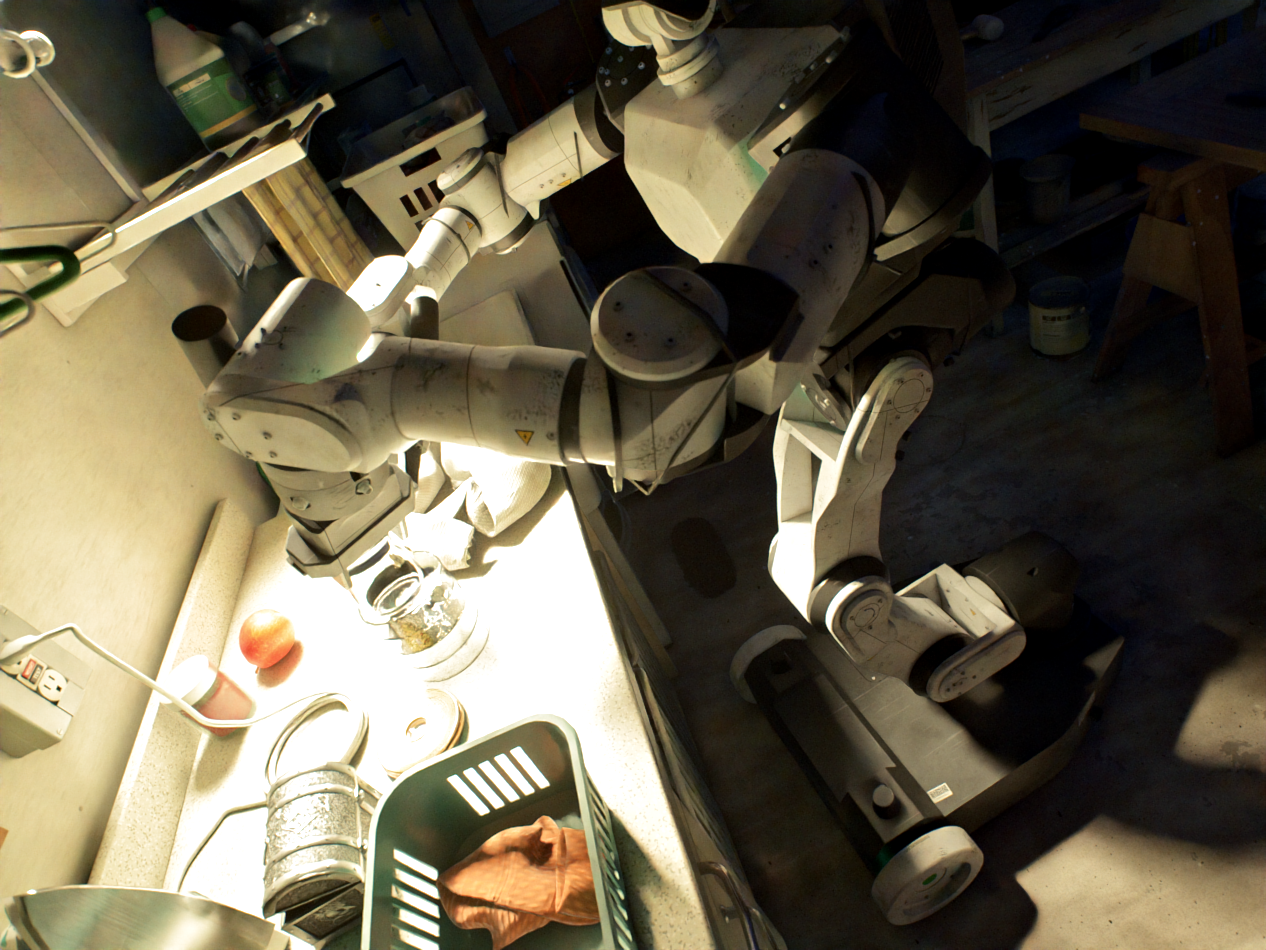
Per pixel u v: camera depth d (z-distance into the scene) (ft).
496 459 3.399
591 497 5.249
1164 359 6.613
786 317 1.363
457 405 1.434
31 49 2.646
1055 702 4.255
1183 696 4.520
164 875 2.632
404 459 2.470
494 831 2.275
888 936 4.183
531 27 11.265
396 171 5.801
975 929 4.051
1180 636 4.792
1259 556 4.976
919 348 2.958
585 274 7.177
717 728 5.579
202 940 1.964
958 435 6.881
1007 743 4.190
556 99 11.924
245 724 2.838
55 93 4.488
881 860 4.010
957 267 2.960
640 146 2.478
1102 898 3.934
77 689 2.572
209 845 2.667
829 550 3.417
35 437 3.164
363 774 2.650
